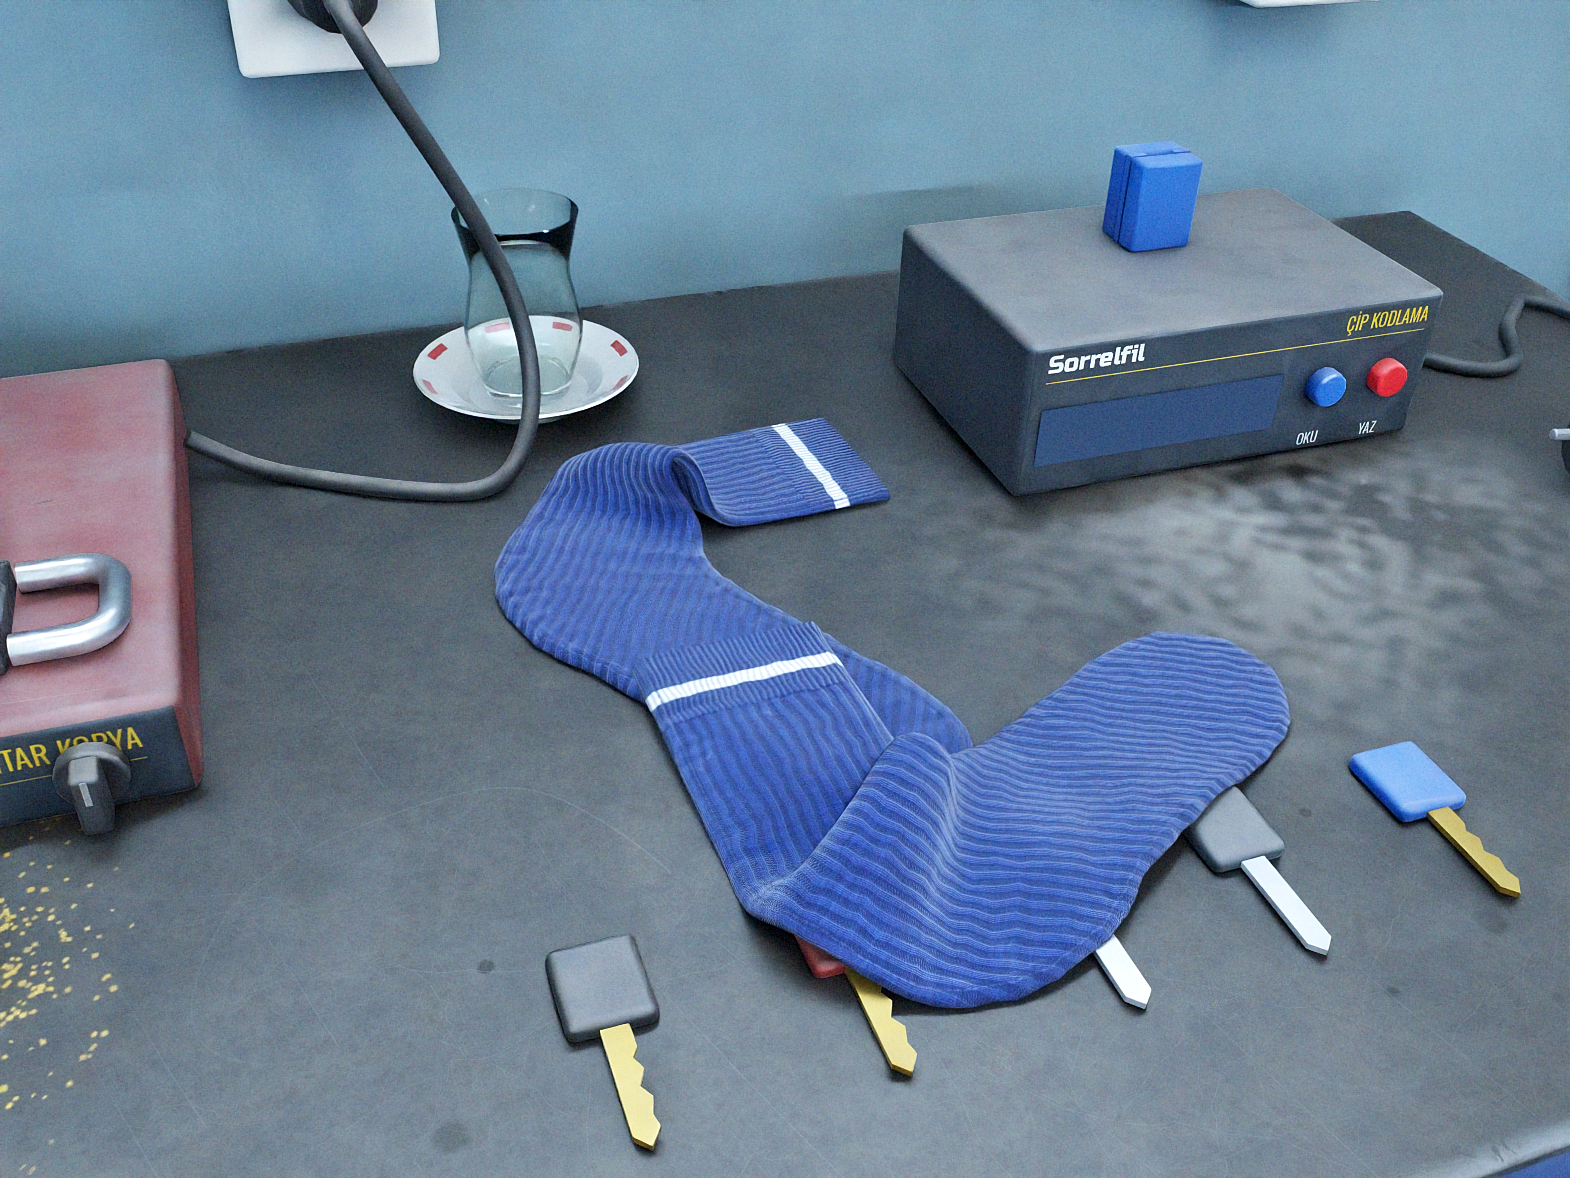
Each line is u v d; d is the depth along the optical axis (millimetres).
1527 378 732
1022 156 816
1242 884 449
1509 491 642
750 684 506
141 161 666
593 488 601
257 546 582
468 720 501
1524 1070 396
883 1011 401
